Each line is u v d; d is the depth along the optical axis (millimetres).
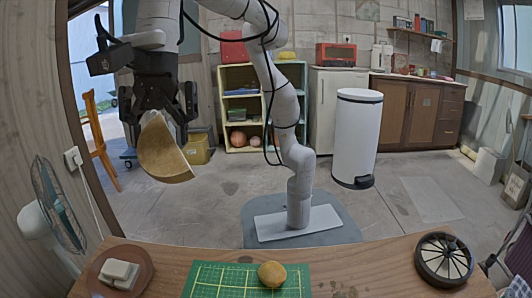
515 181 982
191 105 304
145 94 291
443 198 1317
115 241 433
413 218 1193
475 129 1772
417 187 1494
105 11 6955
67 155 628
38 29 395
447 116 1876
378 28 1961
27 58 380
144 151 308
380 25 1945
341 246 432
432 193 1395
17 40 307
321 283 351
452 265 311
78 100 6295
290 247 752
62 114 612
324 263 395
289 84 596
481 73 1554
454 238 361
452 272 296
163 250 427
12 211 329
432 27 1797
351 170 1554
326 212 905
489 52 1354
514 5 786
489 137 1553
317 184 1660
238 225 1282
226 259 415
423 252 366
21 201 380
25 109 412
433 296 270
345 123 1465
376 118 1393
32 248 384
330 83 1755
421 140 2002
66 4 498
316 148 1998
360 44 2047
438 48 1776
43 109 504
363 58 2107
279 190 1614
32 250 381
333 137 1951
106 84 7736
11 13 231
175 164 297
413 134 1977
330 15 1937
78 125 712
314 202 990
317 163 1974
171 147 311
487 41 1338
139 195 1565
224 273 379
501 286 529
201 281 358
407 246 399
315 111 1936
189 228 1251
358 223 1230
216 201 1510
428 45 1984
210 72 2124
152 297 312
